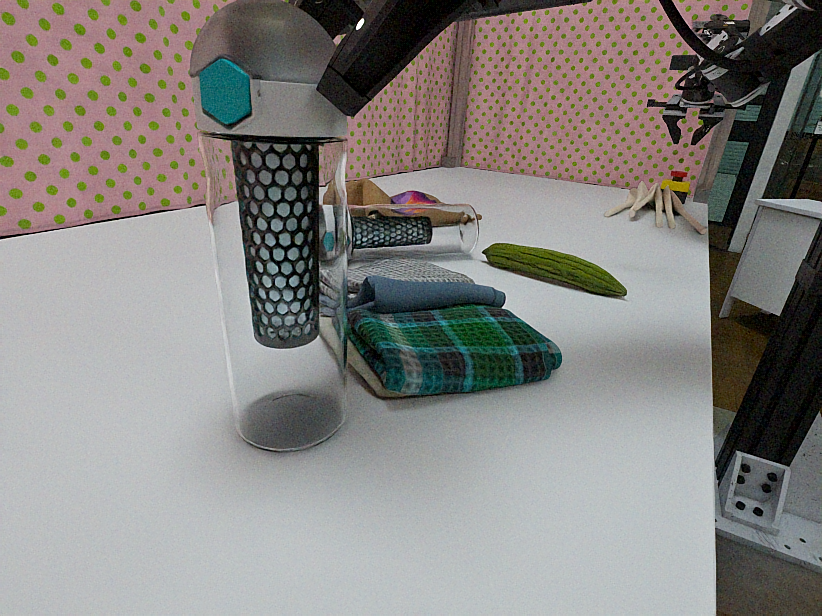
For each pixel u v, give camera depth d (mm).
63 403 303
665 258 716
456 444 290
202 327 413
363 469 266
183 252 601
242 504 237
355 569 208
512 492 256
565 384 363
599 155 1431
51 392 313
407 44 192
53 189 648
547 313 489
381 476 261
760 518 575
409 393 316
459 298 424
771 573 524
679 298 556
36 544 209
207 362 360
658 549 227
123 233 663
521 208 1015
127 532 218
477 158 1636
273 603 192
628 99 1335
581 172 1466
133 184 745
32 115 605
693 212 1107
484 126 1589
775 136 3362
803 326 519
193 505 235
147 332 398
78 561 203
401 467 269
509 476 267
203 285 503
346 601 194
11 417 287
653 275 633
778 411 561
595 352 415
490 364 342
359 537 224
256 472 258
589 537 232
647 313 506
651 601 202
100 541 212
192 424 292
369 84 198
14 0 559
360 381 349
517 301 515
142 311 435
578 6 1326
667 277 628
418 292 403
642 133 1343
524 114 1495
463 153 1651
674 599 203
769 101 3327
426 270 515
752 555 545
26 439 270
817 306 514
